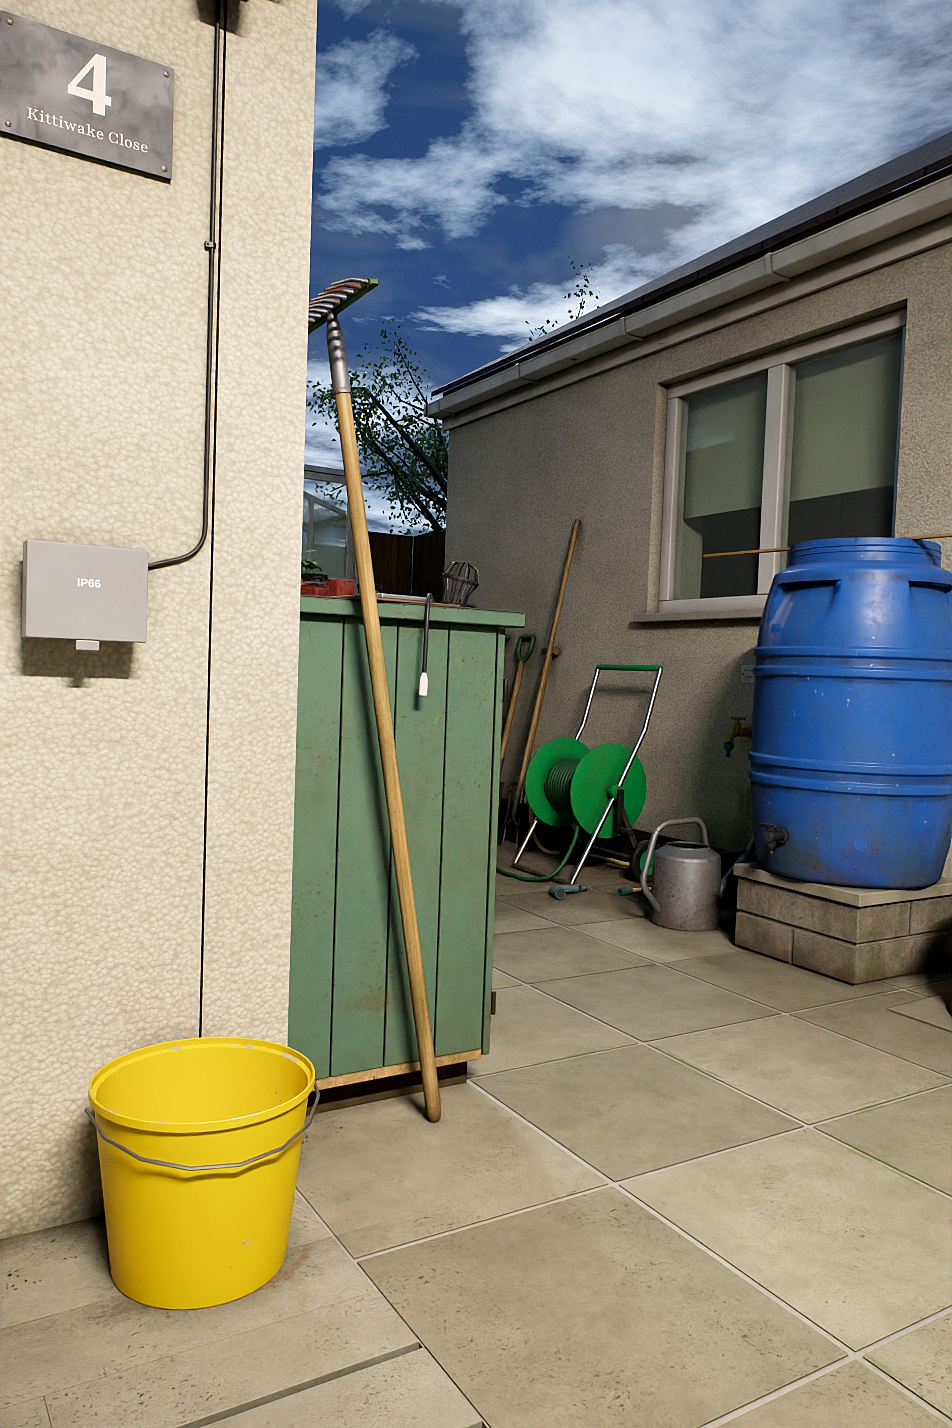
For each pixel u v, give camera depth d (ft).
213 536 4.877
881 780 8.837
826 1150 5.734
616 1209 5.009
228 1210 4.087
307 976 5.700
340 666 5.695
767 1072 6.854
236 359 4.878
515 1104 6.193
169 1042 4.806
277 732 5.095
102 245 4.535
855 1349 4.016
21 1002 4.541
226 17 4.765
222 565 4.901
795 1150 5.719
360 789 5.804
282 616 5.074
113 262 4.563
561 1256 4.583
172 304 4.708
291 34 4.926
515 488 16.959
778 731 9.333
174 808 4.848
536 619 16.400
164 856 4.836
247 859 5.052
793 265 11.430
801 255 11.254
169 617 4.783
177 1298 4.090
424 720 5.995
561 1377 3.792
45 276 4.421
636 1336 4.045
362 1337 3.978
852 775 8.885
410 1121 5.907
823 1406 3.692
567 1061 6.919
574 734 15.501
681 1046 7.281
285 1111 4.180
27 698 4.481
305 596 5.503
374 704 5.573
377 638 5.506
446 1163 5.417
